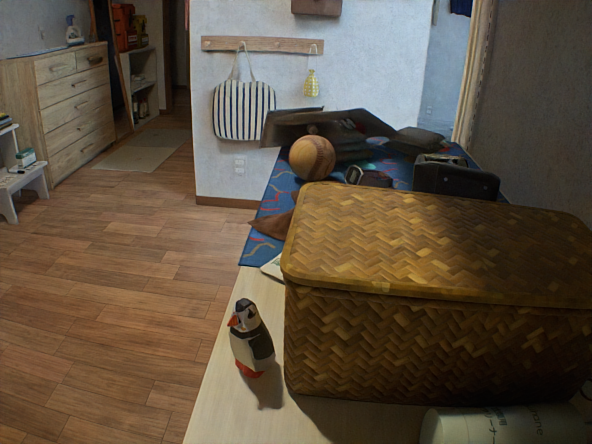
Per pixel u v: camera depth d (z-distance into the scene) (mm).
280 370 300
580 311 204
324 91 1851
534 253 244
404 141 762
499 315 214
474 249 246
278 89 1866
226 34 1749
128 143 3146
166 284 1586
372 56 1743
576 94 432
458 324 221
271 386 285
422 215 285
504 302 204
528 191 572
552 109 497
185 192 2361
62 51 2139
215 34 1752
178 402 1092
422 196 315
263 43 1743
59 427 942
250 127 1908
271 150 2028
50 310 1373
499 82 687
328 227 262
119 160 2792
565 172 465
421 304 215
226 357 308
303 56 1775
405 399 265
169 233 1938
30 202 2159
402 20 1642
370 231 260
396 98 1831
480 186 493
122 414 1026
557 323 212
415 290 208
